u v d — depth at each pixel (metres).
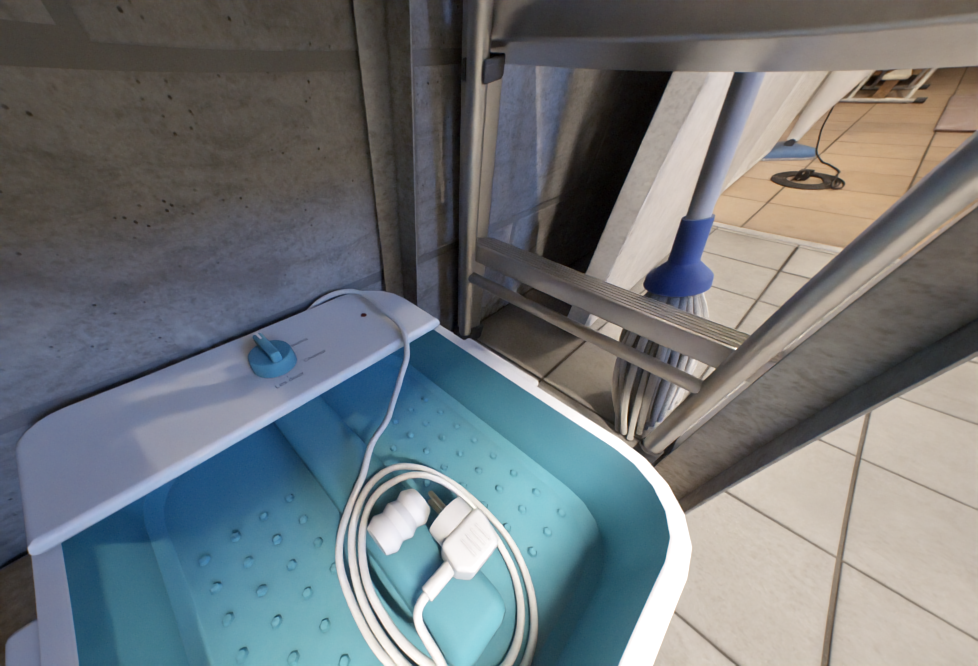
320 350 0.323
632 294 0.398
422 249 0.478
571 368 0.628
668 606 0.195
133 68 0.221
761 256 0.955
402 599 0.249
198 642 0.246
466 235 0.435
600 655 0.197
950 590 0.400
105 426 0.258
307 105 0.291
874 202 1.221
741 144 0.803
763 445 0.245
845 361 0.195
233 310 0.338
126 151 0.235
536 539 0.297
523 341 0.683
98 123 0.222
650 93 0.707
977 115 2.032
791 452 0.207
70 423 0.260
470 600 0.230
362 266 0.421
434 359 0.396
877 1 0.183
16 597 0.304
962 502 0.471
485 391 0.353
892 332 0.179
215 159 0.267
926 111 2.220
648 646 0.182
